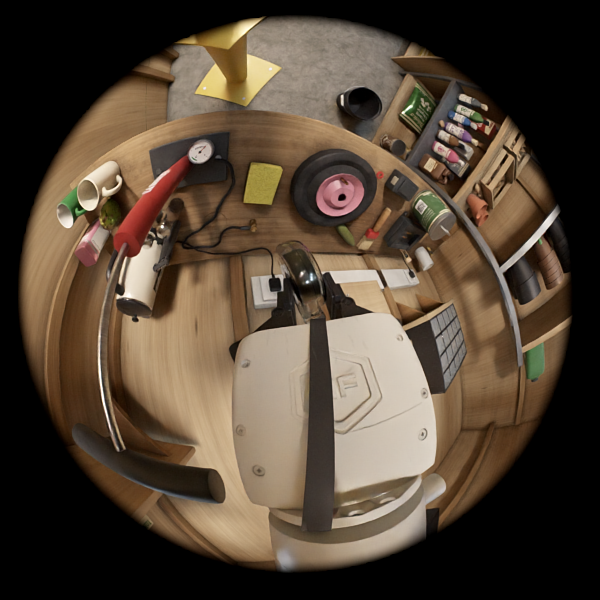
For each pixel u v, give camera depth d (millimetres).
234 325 415
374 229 512
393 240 538
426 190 335
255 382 62
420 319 416
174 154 144
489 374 306
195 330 410
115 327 268
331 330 80
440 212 304
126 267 214
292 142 216
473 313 544
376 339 71
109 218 129
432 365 360
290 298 128
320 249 601
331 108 474
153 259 283
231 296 451
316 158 234
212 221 356
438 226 334
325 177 274
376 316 83
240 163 237
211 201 300
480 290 483
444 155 303
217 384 357
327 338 75
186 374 340
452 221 307
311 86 298
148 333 347
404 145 535
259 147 213
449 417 399
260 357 73
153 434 184
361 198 334
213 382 357
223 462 226
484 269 434
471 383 443
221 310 462
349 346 71
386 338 70
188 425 261
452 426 360
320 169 259
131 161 92
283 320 111
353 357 65
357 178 274
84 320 123
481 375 376
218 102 298
